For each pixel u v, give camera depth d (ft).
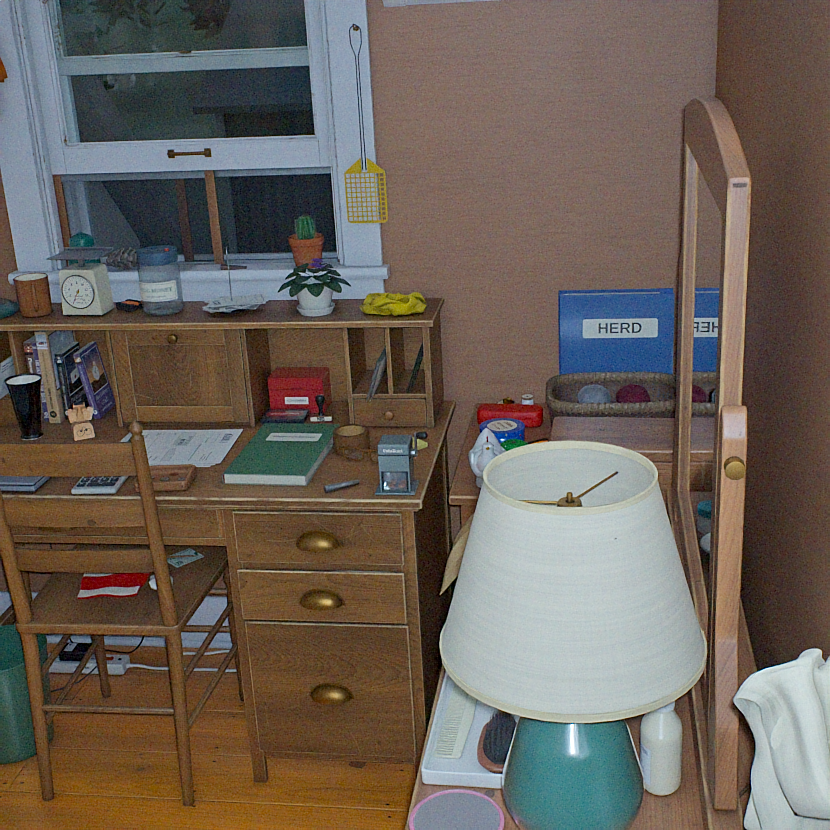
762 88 6.306
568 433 8.282
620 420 8.466
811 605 4.809
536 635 3.759
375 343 9.895
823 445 4.547
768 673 3.303
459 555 6.968
